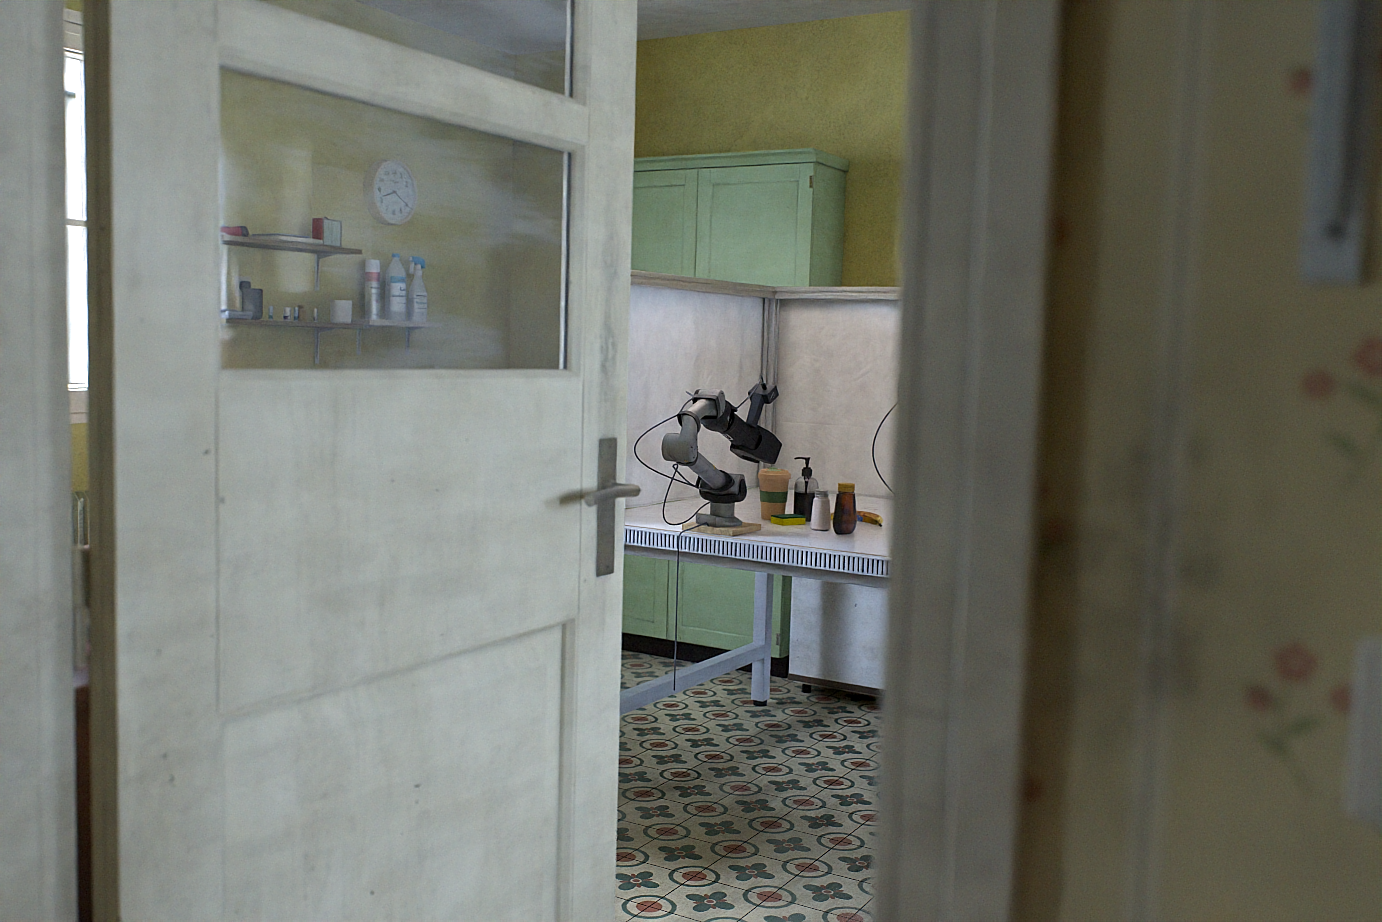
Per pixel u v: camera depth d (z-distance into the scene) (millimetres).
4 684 1095
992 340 603
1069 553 599
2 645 1091
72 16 3961
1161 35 564
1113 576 589
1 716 1095
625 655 5171
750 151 4863
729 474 3362
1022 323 595
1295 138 540
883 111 4937
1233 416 559
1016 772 610
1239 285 554
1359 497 535
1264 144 546
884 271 4975
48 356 1121
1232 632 564
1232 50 550
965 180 613
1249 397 555
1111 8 574
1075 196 587
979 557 613
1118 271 580
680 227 5090
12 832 1111
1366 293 530
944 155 618
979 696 617
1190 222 563
